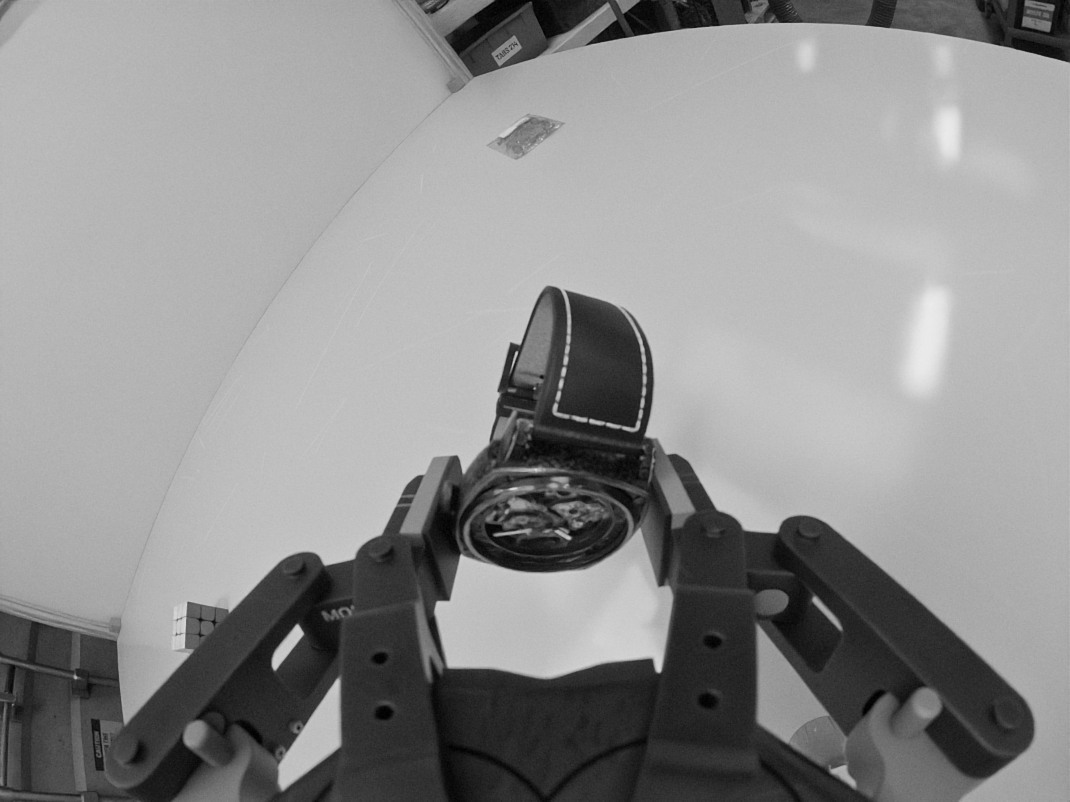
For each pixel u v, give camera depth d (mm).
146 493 679
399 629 54
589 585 214
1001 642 92
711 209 277
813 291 212
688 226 282
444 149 614
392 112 742
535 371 133
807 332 205
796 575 62
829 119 251
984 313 145
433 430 327
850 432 173
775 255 235
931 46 211
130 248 515
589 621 205
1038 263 126
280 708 57
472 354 341
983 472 126
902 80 221
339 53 606
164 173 504
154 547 649
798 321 211
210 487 554
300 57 563
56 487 520
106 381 559
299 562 74
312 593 70
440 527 94
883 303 184
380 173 746
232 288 685
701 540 71
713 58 370
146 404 633
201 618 356
